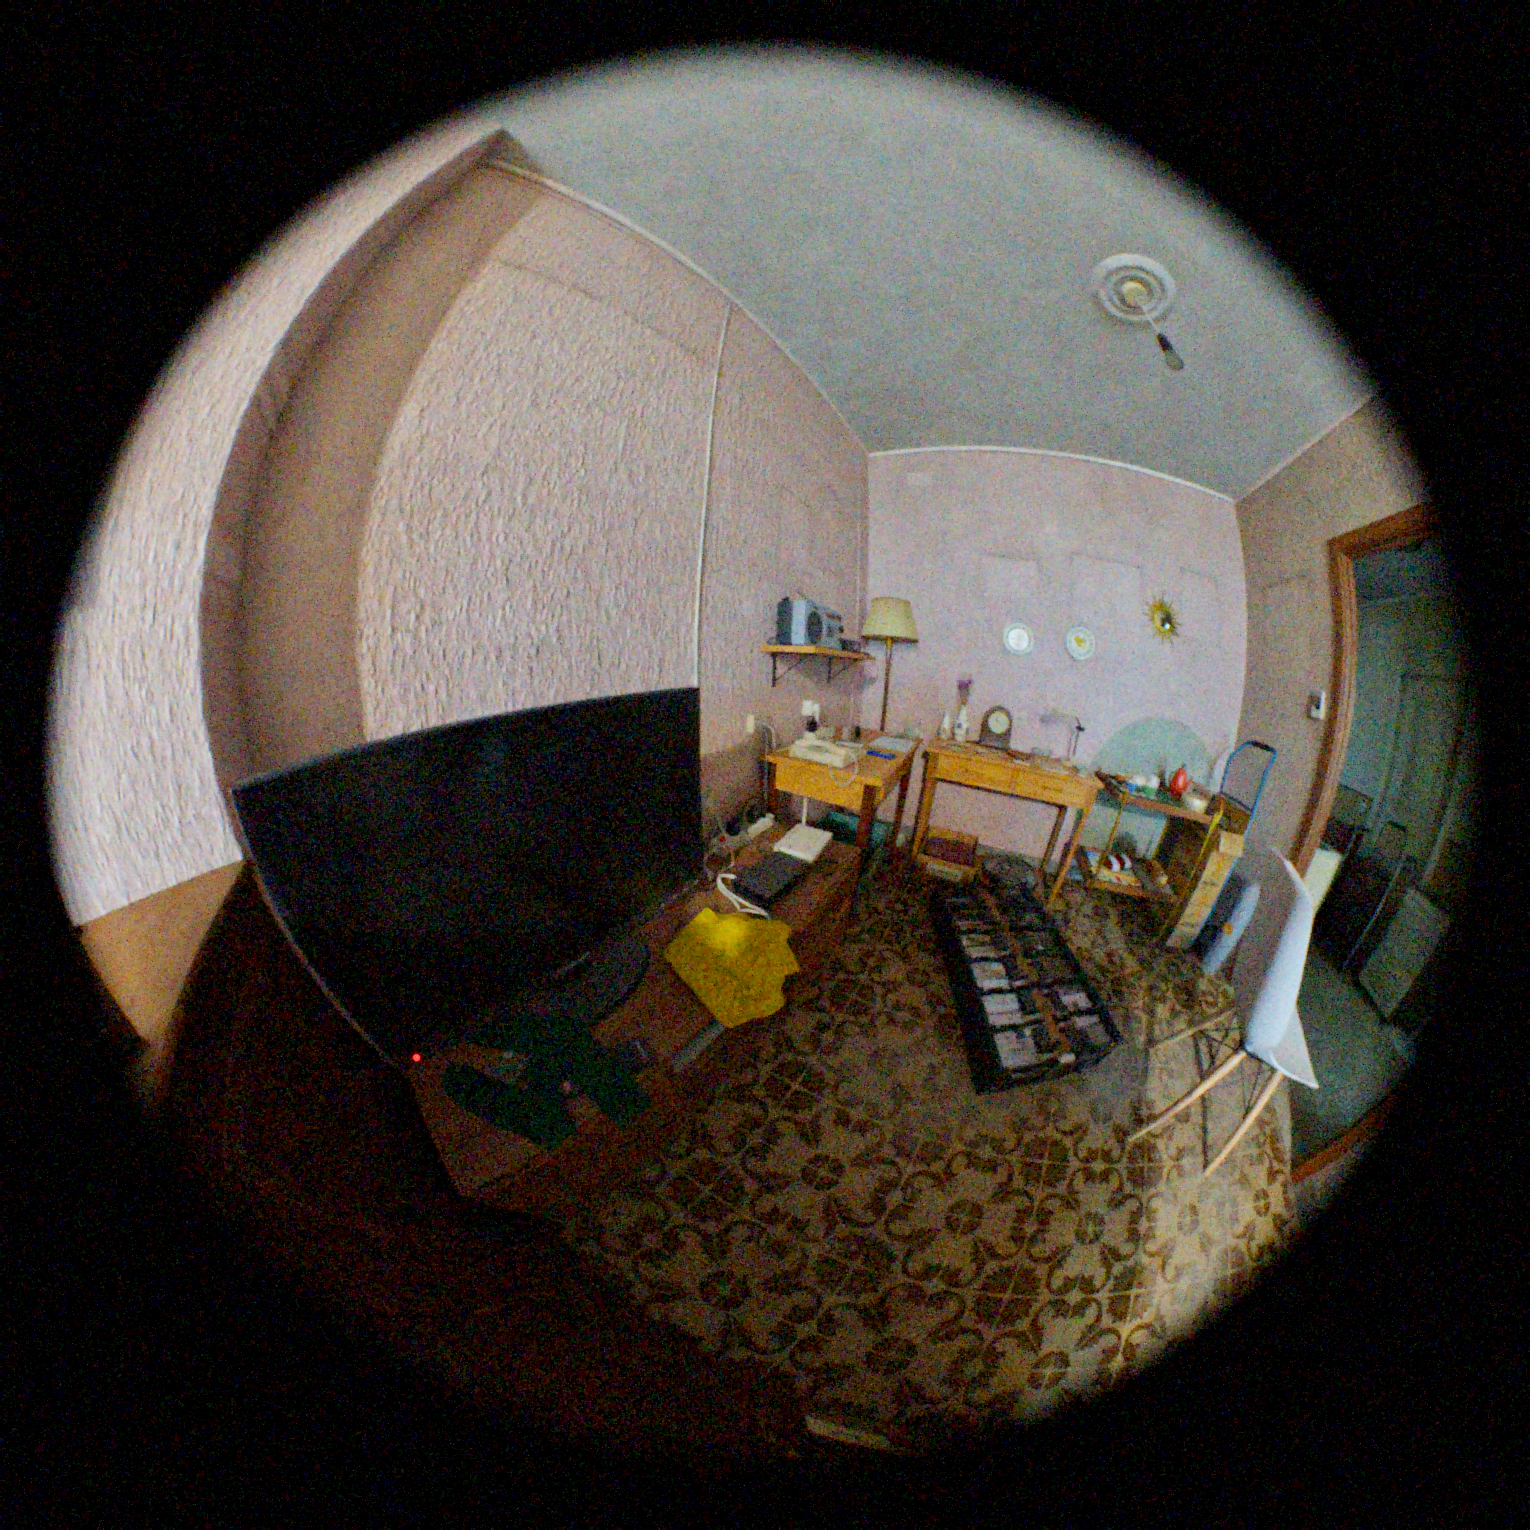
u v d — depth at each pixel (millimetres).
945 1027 826
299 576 132
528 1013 393
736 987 511
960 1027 812
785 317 595
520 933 377
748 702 1150
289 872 103
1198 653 822
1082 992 681
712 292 430
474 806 316
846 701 1916
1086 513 1042
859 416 1257
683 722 623
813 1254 199
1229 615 600
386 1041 159
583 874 474
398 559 275
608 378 415
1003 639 1552
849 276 348
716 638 959
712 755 1049
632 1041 393
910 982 1044
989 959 942
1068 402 590
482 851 328
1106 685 1259
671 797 629
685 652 873
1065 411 656
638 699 522
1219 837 604
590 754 462
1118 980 752
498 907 347
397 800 229
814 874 917
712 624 932
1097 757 1363
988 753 1512
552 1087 280
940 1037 792
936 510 1561
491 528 394
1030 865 1561
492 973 330
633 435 540
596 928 504
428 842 264
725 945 612
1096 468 881
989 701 1699
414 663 353
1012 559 1406
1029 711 1571
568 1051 353
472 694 457
